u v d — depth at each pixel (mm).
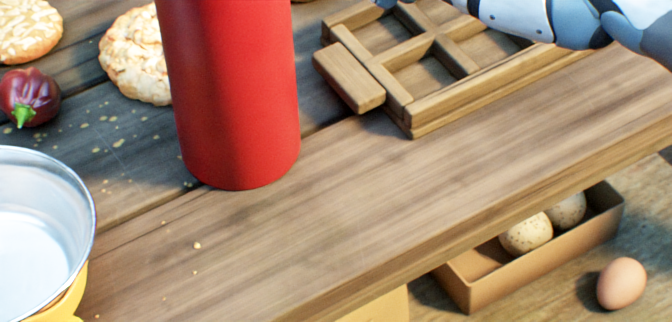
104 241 804
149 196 828
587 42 511
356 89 852
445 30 888
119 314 767
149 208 827
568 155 840
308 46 917
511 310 1323
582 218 1397
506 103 873
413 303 1333
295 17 937
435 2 931
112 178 839
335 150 849
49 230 800
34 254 789
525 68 873
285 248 796
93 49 921
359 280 785
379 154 846
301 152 849
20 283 775
